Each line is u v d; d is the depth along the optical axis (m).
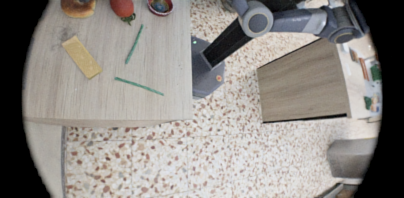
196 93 1.243
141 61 0.413
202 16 1.723
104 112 0.351
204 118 1.486
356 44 4.564
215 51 1.177
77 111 0.326
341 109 1.081
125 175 1.107
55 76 0.316
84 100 0.337
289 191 1.799
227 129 1.575
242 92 1.758
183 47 0.477
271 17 0.420
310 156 2.107
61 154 0.897
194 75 1.243
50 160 0.725
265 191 1.636
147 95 0.403
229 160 1.515
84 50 0.343
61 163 0.886
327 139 2.405
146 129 1.241
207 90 1.270
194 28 1.642
